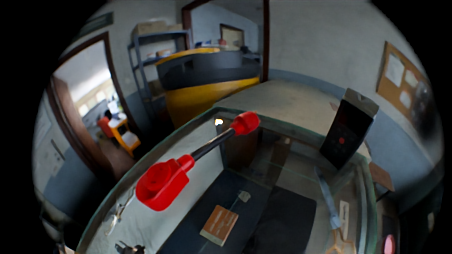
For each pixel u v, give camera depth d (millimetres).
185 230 432
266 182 581
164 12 464
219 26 1355
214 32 1391
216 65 520
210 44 1356
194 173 448
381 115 503
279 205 318
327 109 428
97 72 1169
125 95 877
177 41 997
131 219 223
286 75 913
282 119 328
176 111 755
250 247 243
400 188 535
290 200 326
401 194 525
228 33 2711
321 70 684
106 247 123
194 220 468
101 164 947
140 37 430
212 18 1100
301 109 393
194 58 459
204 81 585
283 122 323
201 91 639
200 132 395
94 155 818
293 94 543
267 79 1037
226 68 552
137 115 1170
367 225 110
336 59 518
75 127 409
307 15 329
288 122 318
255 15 1410
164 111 1294
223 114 397
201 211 499
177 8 511
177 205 411
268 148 1633
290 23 477
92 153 771
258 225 283
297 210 301
